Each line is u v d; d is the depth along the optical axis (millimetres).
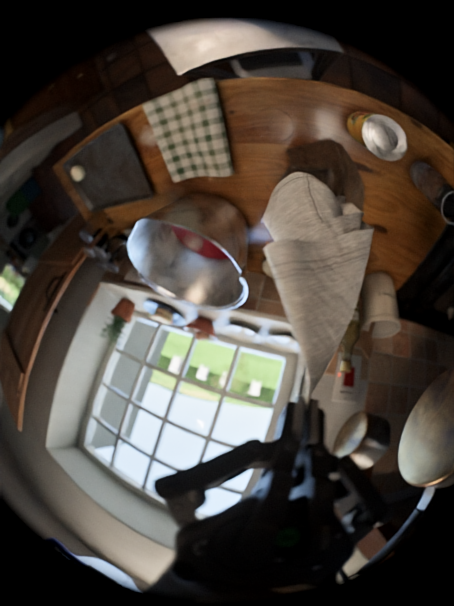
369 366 448
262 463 73
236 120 218
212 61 117
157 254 519
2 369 476
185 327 694
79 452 568
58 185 1286
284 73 276
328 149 207
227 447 611
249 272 664
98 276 804
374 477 269
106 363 830
